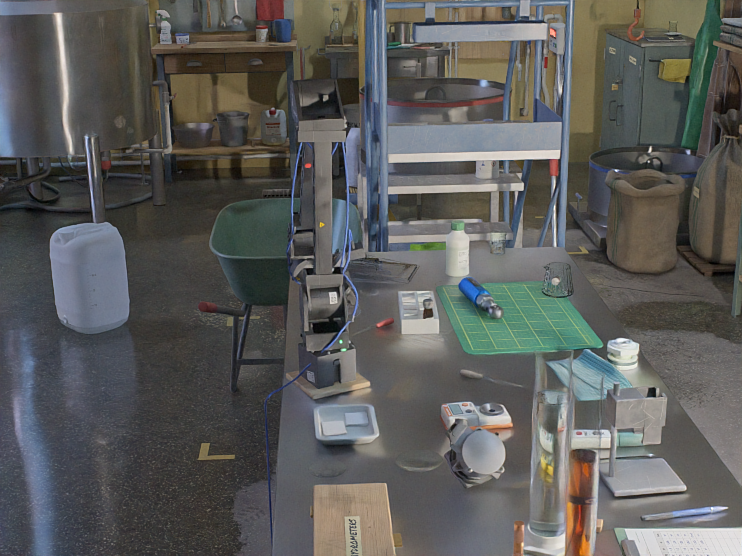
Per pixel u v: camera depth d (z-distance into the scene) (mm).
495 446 1725
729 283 5378
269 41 7580
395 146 3526
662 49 6501
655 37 6648
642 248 5451
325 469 1859
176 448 3803
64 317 4853
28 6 5798
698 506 1727
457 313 2560
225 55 7325
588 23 7678
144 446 3821
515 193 4968
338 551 1547
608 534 1653
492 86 5356
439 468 1856
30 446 3833
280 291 4091
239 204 4701
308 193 2263
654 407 1741
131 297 5309
